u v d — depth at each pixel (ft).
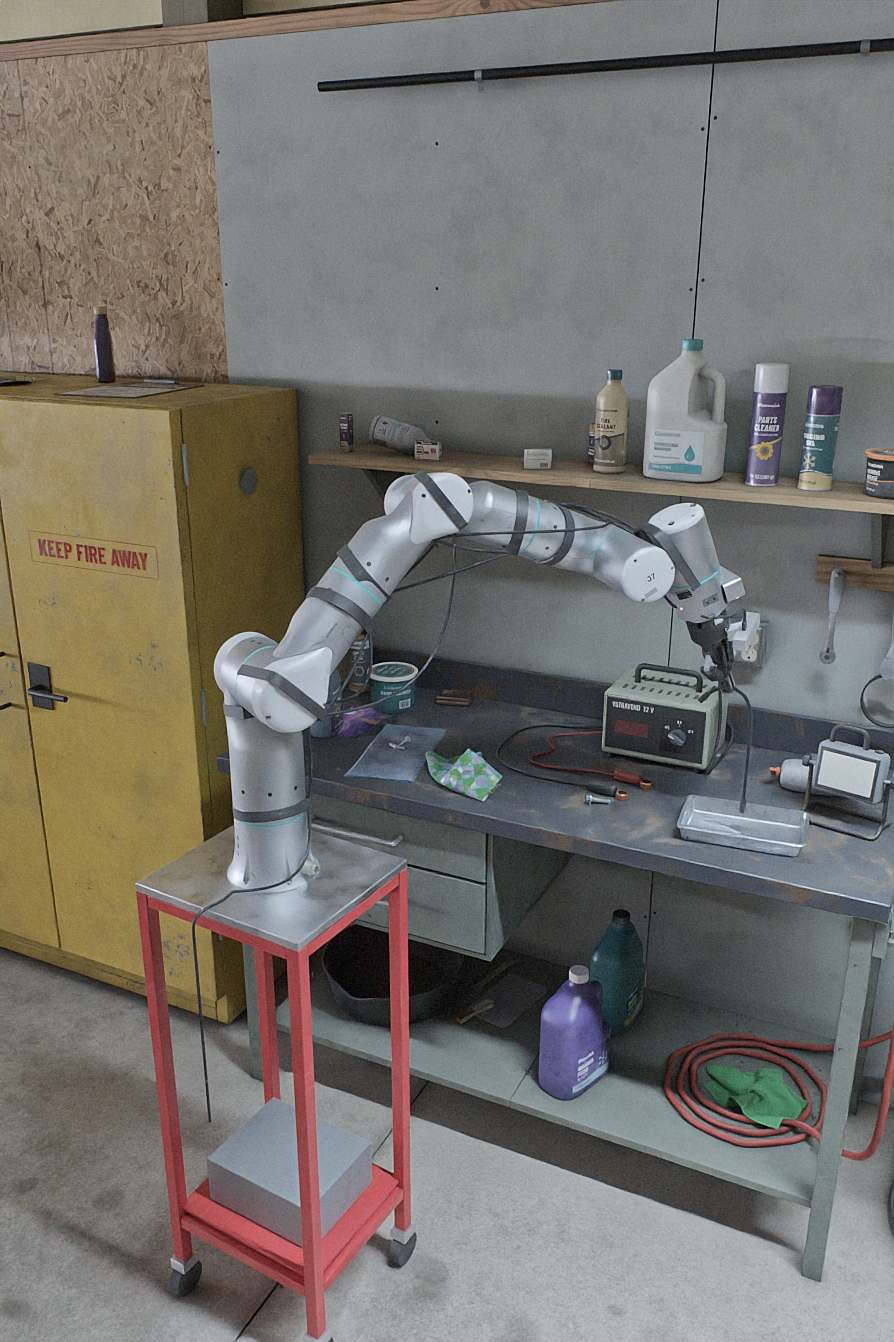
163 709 8.970
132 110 9.332
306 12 8.413
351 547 5.956
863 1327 7.253
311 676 5.818
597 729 8.899
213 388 9.337
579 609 8.955
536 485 8.788
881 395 7.506
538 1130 8.899
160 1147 8.722
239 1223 7.126
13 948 11.042
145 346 10.015
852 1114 9.072
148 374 10.096
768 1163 7.782
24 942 10.934
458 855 7.804
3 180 10.135
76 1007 10.362
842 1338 7.179
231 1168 7.116
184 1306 7.393
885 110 6.993
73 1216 8.090
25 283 10.389
